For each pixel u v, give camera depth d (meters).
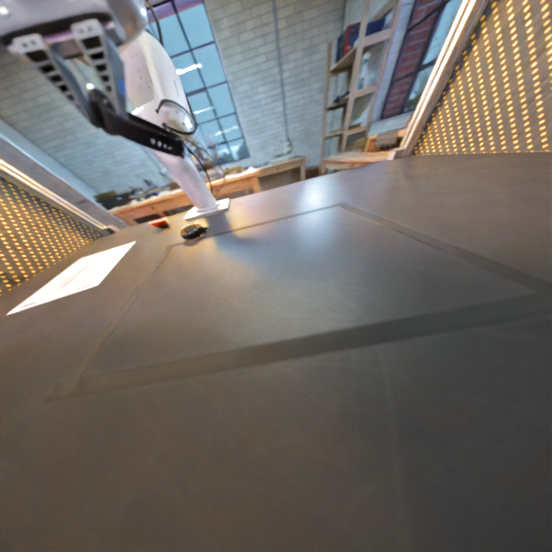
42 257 0.484
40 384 0.158
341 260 0.204
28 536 0.084
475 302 0.127
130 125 0.133
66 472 0.101
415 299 0.140
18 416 0.137
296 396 0.105
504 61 0.341
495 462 0.071
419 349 0.110
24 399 0.149
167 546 0.073
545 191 0.223
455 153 0.470
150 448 0.101
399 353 0.111
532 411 0.080
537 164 0.294
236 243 0.318
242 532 0.071
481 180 0.294
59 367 0.170
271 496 0.077
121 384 0.139
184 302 0.208
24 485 0.101
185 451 0.096
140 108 0.340
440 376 0.097
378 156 1.233
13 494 0.099
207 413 0.109
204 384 0.124
